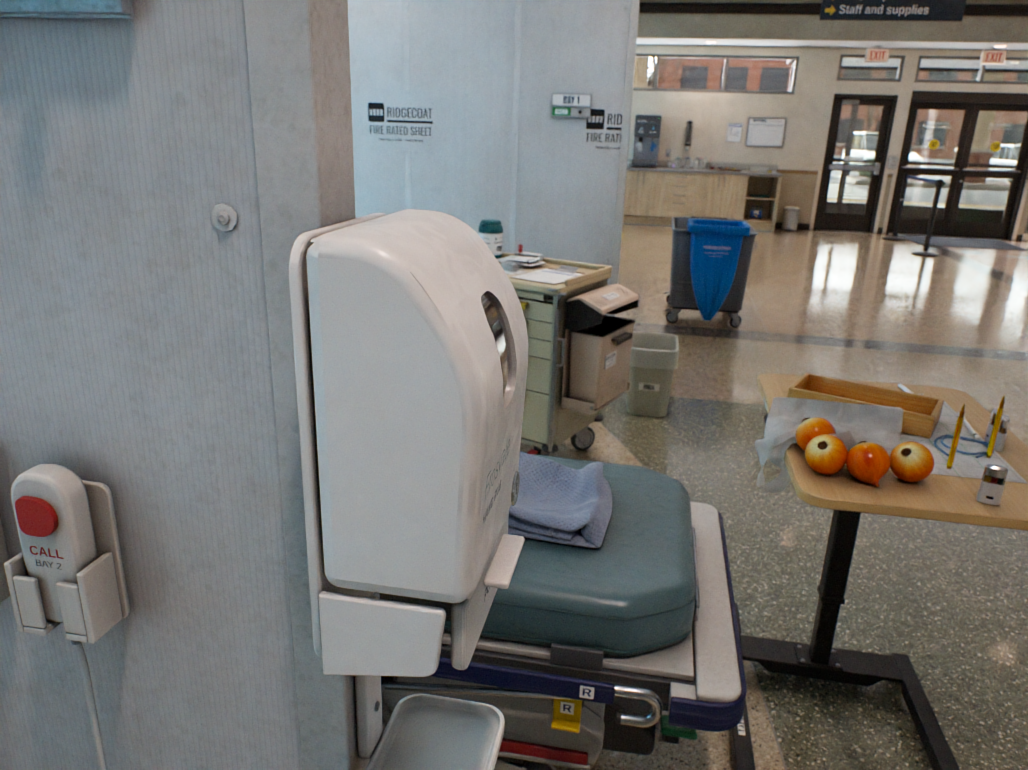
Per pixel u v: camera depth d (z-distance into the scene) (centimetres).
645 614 142.5
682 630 148.2
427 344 39.6
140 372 49.7
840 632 241.7
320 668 54.6
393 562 44.3
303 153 42.8
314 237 41.3
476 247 49.8
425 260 40.9
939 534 303.9
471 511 42.6
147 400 50.3
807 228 1275.7
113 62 43.4
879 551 289.9
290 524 51.1
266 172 43.6
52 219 47.4
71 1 41.5
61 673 60.1
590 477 174.3
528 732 157.1
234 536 52.5
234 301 46.8
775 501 326.8
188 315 47.7
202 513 52.4
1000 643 239.0
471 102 396.4
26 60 44.4
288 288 45.6
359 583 45.3
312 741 57.0
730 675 141.7
